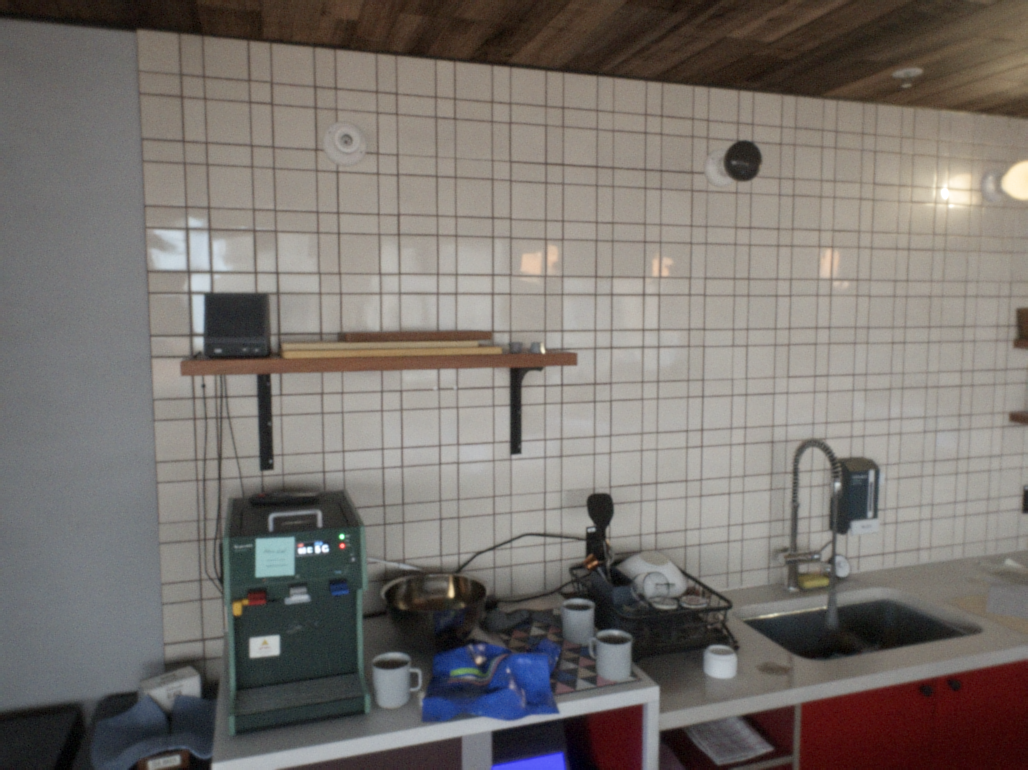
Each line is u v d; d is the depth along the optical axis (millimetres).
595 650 2011
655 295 2469
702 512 2592
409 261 2210
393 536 2264
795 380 2665
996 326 2936
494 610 2181
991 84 2458
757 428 2633
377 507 2242
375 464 2229
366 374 2200
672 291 2486
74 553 2009
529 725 1991
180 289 2027
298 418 2150
